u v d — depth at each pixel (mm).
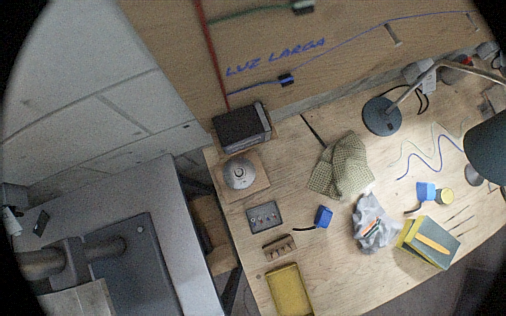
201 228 1177
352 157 688
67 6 180
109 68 281
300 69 431
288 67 408
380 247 671
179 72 311
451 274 1373
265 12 265
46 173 464
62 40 211
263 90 457
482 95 782
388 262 665
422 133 748
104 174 614
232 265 1220
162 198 630
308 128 747
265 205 694
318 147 735
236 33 282
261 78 410
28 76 226
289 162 724
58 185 552
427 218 618
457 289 1350
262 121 480
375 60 512
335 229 684
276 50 347
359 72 548
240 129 478
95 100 325
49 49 212
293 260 666
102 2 196
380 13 341
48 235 602
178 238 609
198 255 601
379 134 732
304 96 568
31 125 305
